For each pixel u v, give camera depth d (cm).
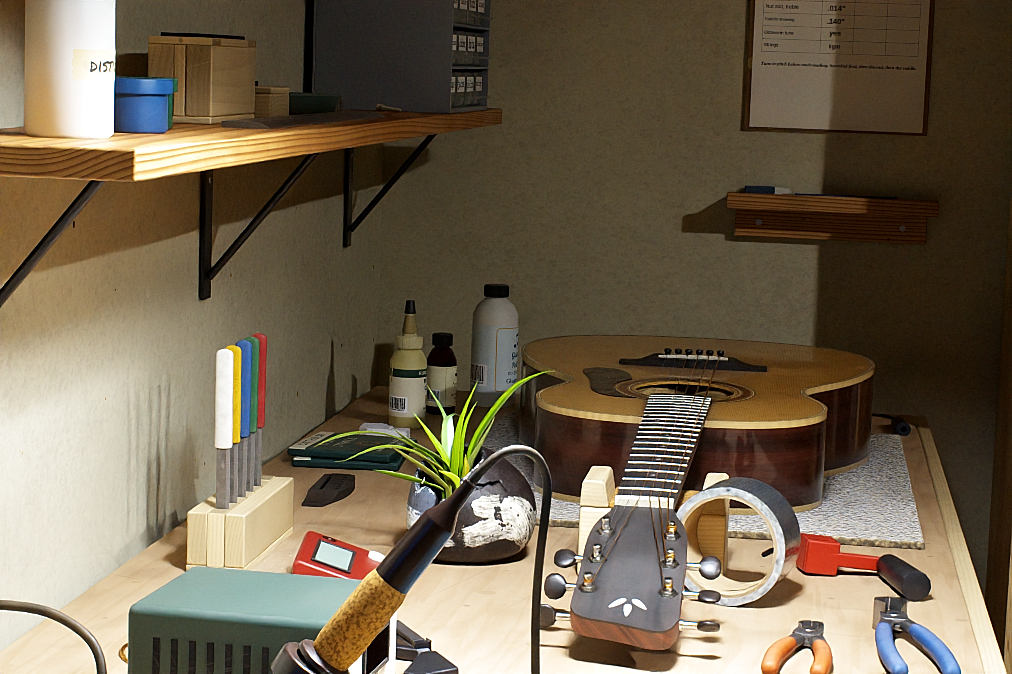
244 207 219.2
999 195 278.3
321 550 172.2
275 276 233.4
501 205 287.2
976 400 281.7
